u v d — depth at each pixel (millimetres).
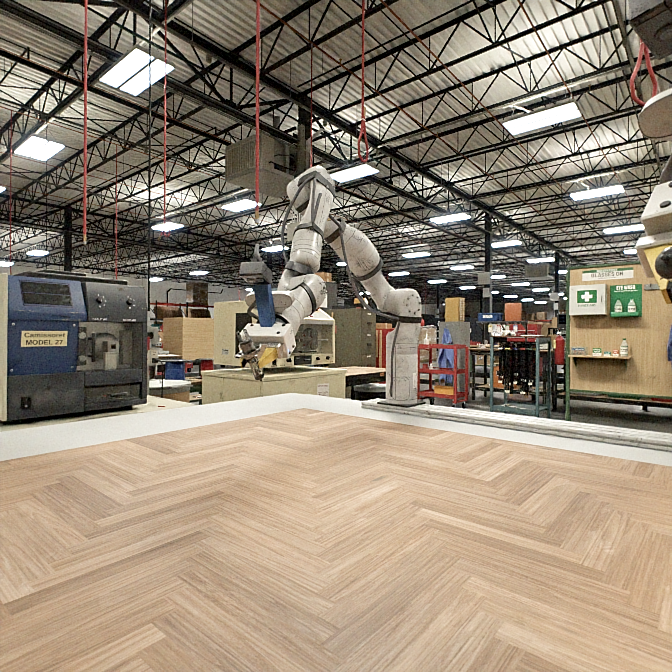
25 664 298
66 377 1476
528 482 673
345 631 333
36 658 304
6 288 1349
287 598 375
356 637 327
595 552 457
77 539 479
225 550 457
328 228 1160
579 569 424
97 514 545
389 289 1316
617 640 325
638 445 892
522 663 302
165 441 914
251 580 402
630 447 891
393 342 1240
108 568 421
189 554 448
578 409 6523
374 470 728
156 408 1706
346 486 650
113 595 377
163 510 559
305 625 340
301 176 1090
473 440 938
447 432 1013
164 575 409
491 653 311
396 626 340
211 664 299
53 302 1456
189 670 294
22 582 396
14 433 983
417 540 481
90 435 968
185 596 377
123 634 329
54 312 1448
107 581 399
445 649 315
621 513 558
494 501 595
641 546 471
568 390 5311
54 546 463
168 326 6153
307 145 9036
